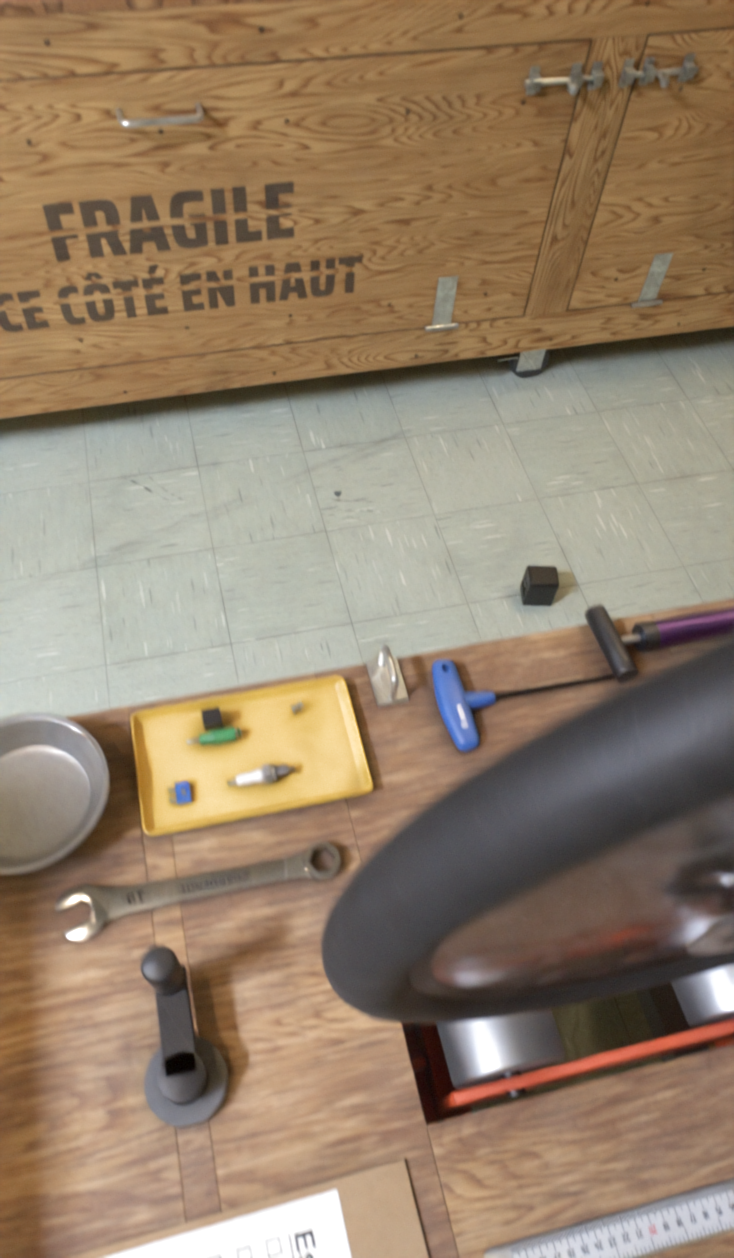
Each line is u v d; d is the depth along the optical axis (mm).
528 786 256
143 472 1785
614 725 243
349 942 333
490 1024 626
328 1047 637
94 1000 648
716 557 1716
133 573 1642
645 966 573
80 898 682
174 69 1252
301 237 1513
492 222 1573
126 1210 577
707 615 832
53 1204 578
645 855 313
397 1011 429
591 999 578
